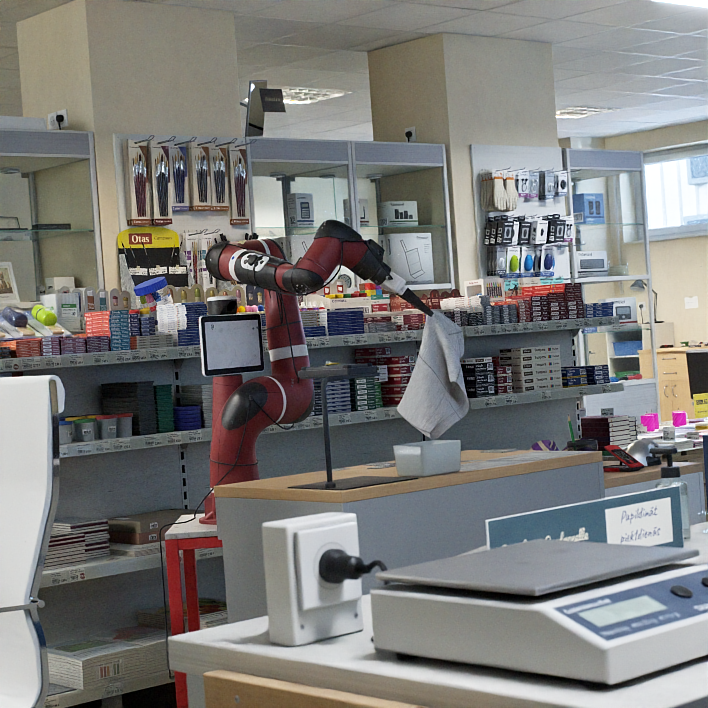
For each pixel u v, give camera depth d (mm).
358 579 1748
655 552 1616
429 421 4182
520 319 6884
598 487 3902
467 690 1458
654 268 15180
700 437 7809
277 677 1666
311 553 1706
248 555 3614
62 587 5679
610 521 2096
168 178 7956
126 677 5290
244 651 1707
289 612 1701
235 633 1807
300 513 3466
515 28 9430
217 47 8292
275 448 6332
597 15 9202
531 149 9813
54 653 5316
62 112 7972
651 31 9847
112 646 5342
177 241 8053
